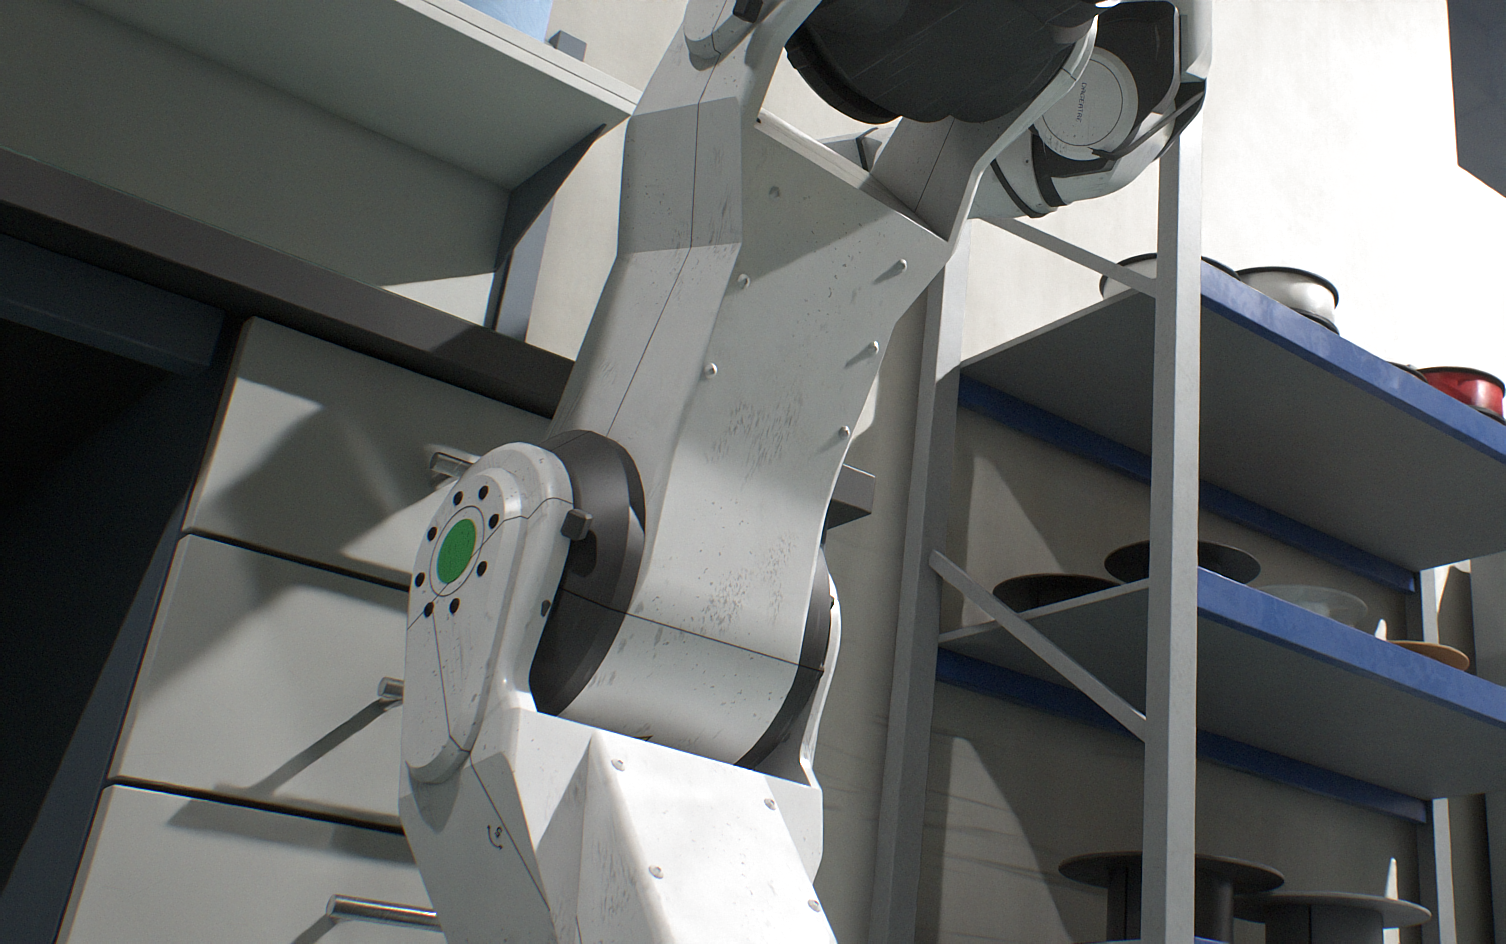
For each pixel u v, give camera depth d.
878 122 0.915
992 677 2.365
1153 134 1.218
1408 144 3.684
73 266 1.059
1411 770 2.770
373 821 1.067
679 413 0.801
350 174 1.960
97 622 1.118
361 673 1.088
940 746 2.324
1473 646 3.276
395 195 1.990
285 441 1.100
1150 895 1.816
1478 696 2.310
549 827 0.715
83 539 1.225
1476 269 3.723
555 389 1.215
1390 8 3.810
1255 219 3.209
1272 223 3.243
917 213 0.935
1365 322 3.360
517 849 0.711
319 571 1.089
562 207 2.169
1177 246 2.152
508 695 0.732
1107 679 2.408
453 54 1.848
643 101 0.876
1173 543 1.977
